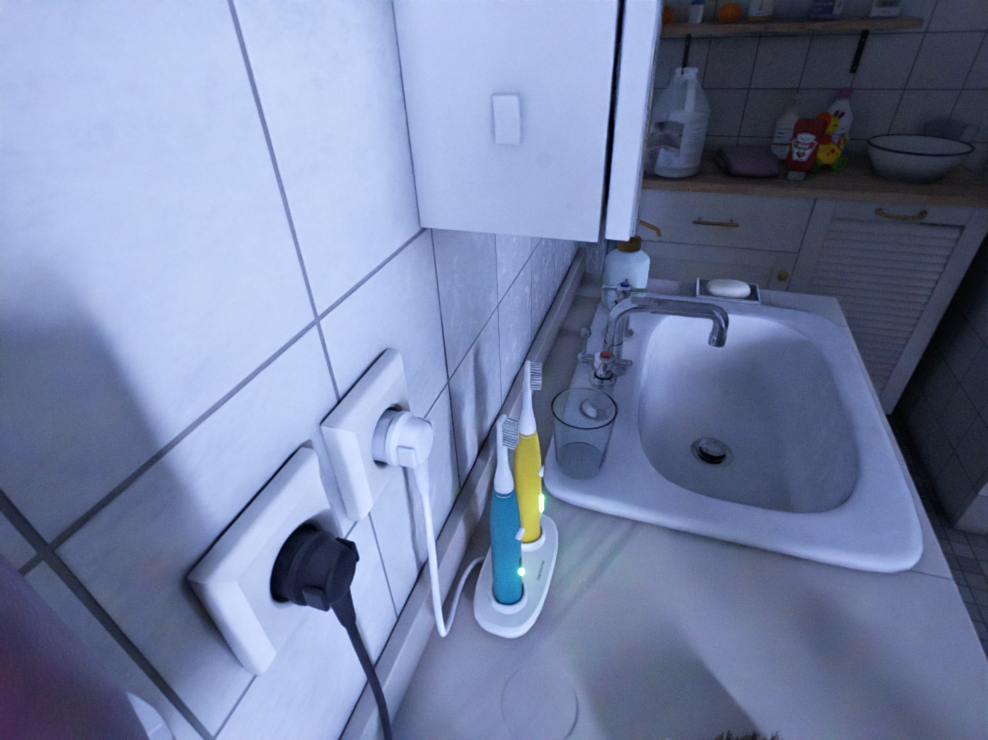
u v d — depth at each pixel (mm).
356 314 321
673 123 650
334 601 260
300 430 285
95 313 171
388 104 319
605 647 485
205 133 200
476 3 292
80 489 175
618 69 293
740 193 1601
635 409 736
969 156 1711
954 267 1552
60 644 88
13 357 151
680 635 492
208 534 233
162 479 206
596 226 342
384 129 319
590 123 308
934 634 484
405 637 445
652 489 616
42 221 153
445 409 493
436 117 335
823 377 815
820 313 958
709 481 798
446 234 433
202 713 247
